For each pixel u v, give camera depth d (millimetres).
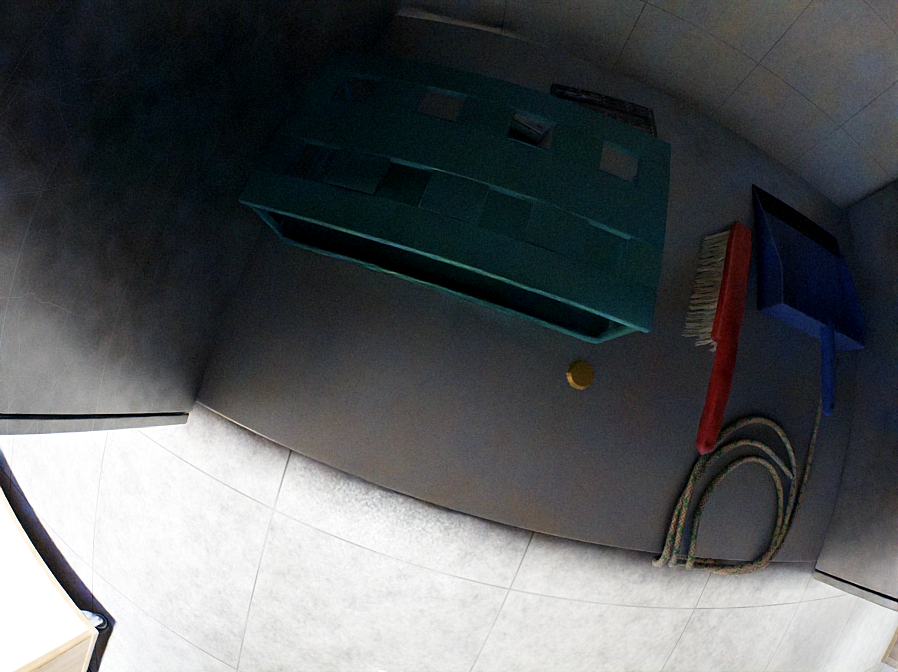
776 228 410
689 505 328
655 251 287
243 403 360
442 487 349
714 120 449
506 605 480
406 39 459
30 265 131
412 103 310
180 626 444
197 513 494
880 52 177
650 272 283
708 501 345
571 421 363
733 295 328
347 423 359
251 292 382
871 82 225
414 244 283
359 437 357
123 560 463
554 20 441
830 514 332
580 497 348
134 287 232
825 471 347
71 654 273
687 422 363
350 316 379
